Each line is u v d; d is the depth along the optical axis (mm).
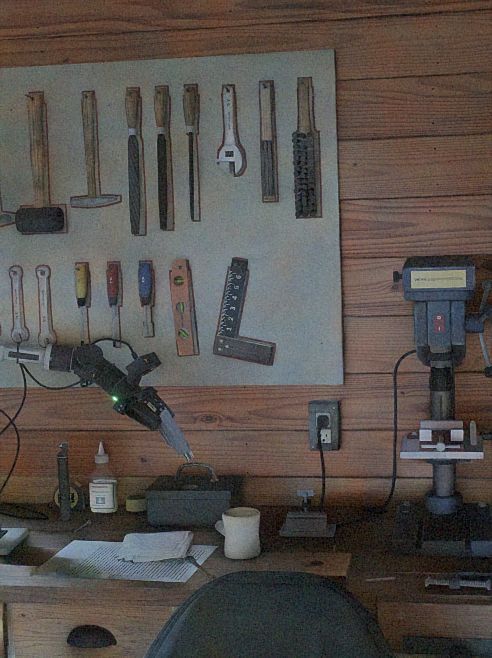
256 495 2858
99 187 2817
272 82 2714
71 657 2374
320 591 1832
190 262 2802
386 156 2723
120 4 2787
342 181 2748
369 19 2692
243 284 2777
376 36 2694
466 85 2673
